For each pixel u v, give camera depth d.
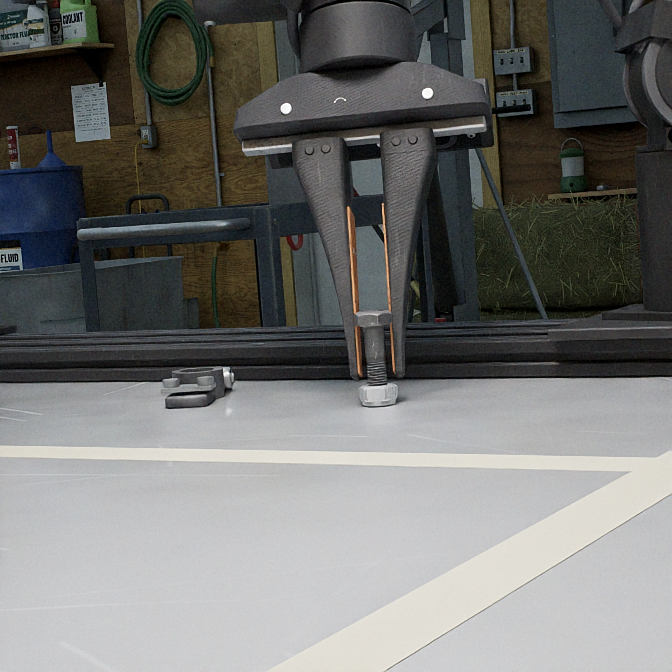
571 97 6.918
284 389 0.889
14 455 0.723
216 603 0.435
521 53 7.076
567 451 0.628
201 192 8.004
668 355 0.823
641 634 0.377
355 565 0.467
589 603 0.407
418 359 0.891
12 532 0.552
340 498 0.568
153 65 8.052
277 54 7.711
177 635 0.407
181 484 0.619
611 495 0.536
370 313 0.786
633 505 0.518
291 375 0.927
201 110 7.950
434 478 0.592
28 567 0.497
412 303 5.526
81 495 0.612
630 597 0.410
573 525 0.496
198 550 0.502
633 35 0.850
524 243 5.829
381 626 0.399
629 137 6.944
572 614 0.399
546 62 7.082
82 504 0.594
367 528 0.515
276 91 0.821
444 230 5.160
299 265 7.840
